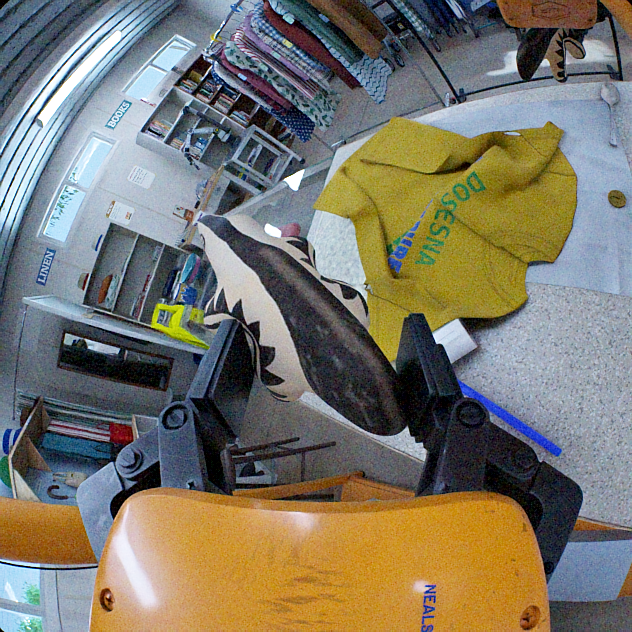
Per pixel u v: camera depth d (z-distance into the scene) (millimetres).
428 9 615
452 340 251
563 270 209
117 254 2372
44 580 356
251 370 114
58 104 1080
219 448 81
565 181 211
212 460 80
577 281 195
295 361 95
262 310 95
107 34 1059
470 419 64
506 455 57
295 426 1742
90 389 2273
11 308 1599
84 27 670
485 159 260
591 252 185
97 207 2136
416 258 351
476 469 52
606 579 215
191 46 2307
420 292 322
